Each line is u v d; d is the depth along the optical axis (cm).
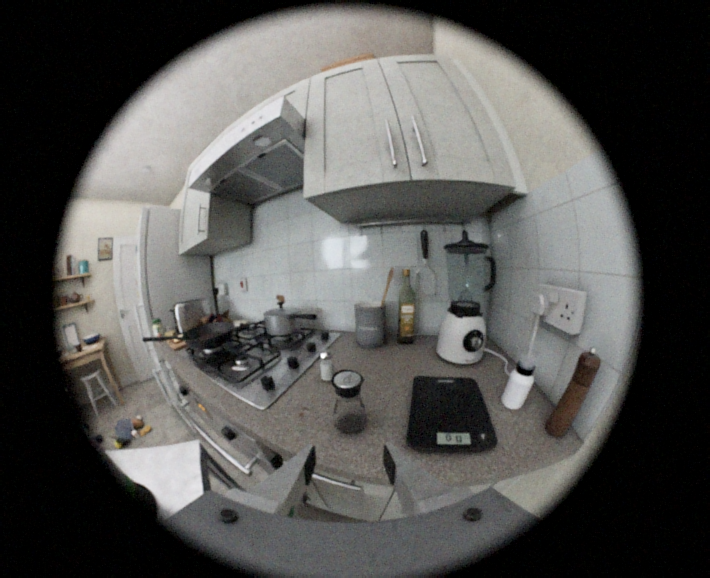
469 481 11.3
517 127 15.9
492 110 19.6
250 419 26.9
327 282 80.3
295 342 64.1
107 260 68.8
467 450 15.6
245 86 41.6
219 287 105.4
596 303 8.5
